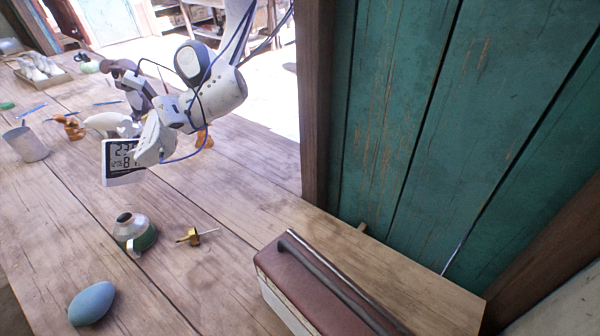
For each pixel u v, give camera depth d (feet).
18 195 2.458
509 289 1.518
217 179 2.550
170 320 1.625
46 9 12.988
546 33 0.988
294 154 2.807
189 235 1.932
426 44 1.250
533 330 1.366
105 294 1.614
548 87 1.067
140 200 2.374
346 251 1.943
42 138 3.159
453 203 1.628
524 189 1.333
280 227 2.116
